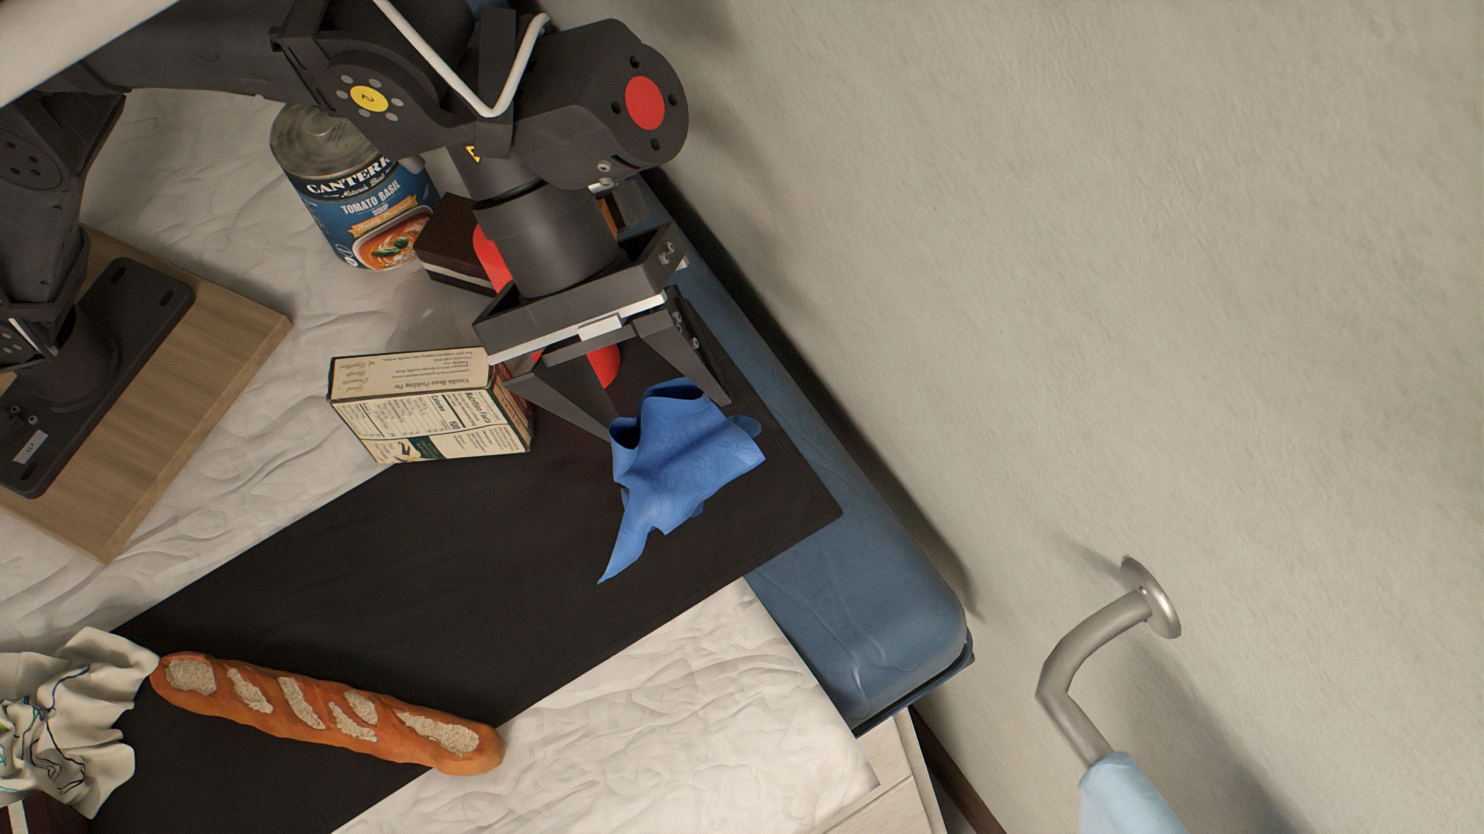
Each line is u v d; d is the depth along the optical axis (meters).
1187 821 1.104
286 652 1.142
